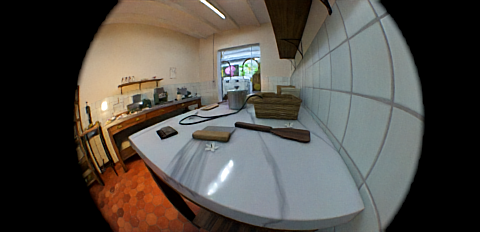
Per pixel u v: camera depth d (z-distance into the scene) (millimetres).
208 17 1829
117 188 452
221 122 442
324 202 95
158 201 673
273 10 355
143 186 770
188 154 222
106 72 562
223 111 635
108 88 721
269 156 219
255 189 140
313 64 465
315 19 273
